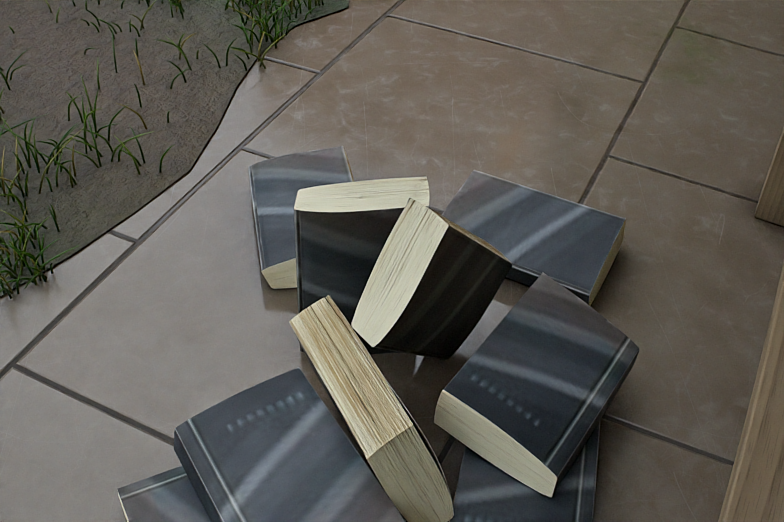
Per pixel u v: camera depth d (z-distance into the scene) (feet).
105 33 4.327
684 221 3.395
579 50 4.330
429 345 2.624
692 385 2.801
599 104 3.977
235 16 4.472
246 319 2.963
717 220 3.406
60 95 3.907
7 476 2.486
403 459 2.095
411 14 4.545
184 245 3.220
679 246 3.287
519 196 3.236
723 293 3.111
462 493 2.329
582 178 3.571
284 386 2.384
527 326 2.546
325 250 2.557
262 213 3.194
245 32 4.173
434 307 2.472
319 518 2.106
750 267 3.214
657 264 3.212
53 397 2.700
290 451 2.241
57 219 3.296
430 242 2.310
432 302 2.441
